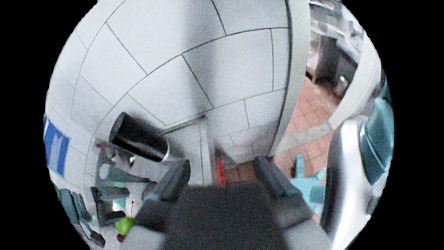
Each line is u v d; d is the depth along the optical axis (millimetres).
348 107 508
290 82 265
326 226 68
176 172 96
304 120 1074
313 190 520
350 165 85
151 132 311
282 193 60
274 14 114
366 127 67
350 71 571
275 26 139
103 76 154
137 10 69
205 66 225
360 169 62
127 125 217
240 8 112
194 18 126
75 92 116
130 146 233
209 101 327
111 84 187
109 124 318
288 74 254
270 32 155
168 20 117
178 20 123
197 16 123
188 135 366
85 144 274
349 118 123
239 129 495
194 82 260
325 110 998
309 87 1240
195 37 162
